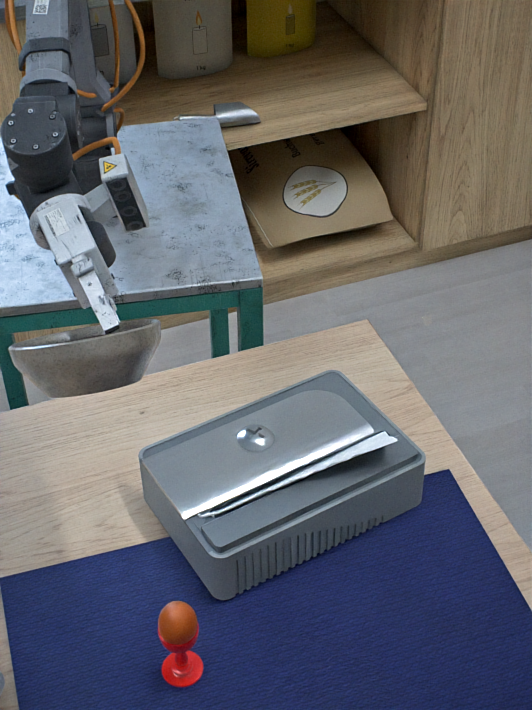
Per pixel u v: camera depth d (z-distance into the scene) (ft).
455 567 3.558
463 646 3.336
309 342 4.419
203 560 3.421
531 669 3.274
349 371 4.288
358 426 3.746
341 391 3.911
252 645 3.346
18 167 3.195
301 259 8.945
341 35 9.120
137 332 2.879
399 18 8.372
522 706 3.184
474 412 8.104
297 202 8.867
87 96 4.522
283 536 3.429
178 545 3.616
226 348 6.478
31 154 3.129
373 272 9.286
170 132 5.460
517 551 3.622
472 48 7.996
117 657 3.320
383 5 8.579
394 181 9.197
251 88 8.453
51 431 4.059
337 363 4.323
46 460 3.950
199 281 4.554
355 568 3.559
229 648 3.339
